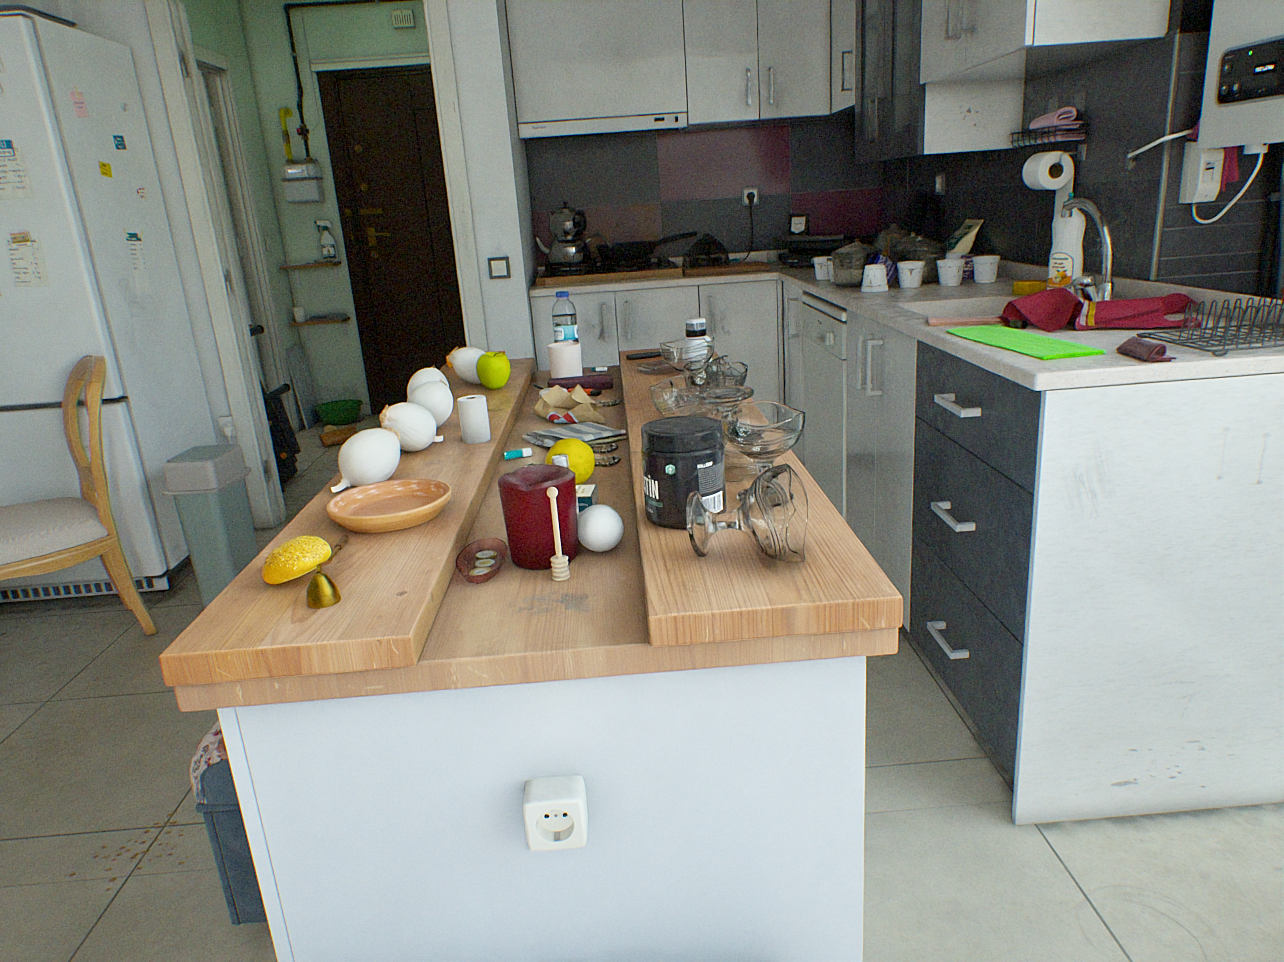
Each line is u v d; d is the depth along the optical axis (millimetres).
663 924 997
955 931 1517
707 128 4052
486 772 928
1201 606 1626
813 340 3162
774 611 853
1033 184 2510
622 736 922
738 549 995
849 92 3457
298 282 5575
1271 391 1509
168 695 2471
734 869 978
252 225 5079
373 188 5435
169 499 3184
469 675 873
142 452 3031
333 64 5189
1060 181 2463
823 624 860
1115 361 1533
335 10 5135
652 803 948
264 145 5324
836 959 1023
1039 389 1490
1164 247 2129
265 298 5203
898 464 2321
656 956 1010
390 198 5457
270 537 3668
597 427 1671
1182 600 1621
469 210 3433
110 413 2917
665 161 4086
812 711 923
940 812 1805
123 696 2483
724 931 1003
